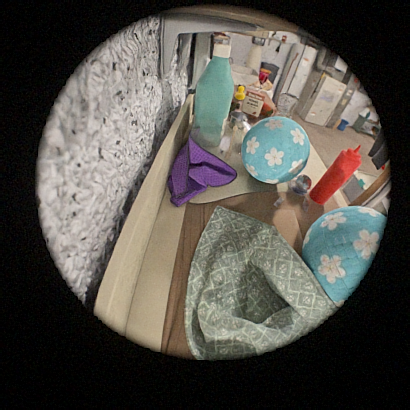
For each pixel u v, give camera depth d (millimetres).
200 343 190
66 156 122
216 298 235
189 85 752
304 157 346
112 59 153
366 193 1354
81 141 139
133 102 234
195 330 202
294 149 331
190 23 243
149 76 269
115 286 166
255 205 392
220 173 411
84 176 157
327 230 221
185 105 521
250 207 385
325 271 198
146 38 224
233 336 194
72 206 145
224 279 250
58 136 105
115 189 226
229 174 446
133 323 202
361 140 3475
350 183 1815
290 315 206
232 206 378
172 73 406
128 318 205
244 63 3213
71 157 130
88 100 137
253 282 258
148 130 325
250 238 310
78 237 155
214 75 398
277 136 334
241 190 422
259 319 220
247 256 294
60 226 125
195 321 212
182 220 336
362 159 2733
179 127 436
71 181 135
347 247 184
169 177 390
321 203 424
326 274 196
